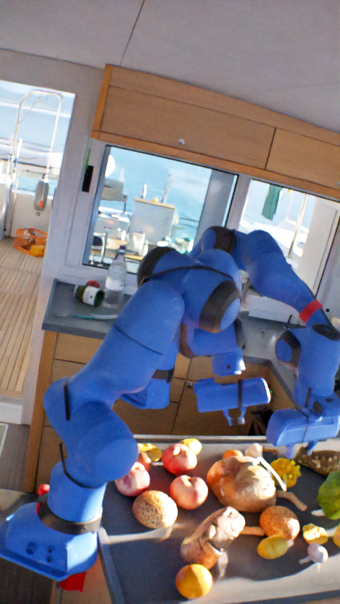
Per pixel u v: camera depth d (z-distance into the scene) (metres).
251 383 1.420
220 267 1.052
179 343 1.348
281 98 1.780
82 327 2.218
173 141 2.263
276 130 2.306
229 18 0.870
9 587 1.883
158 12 0.959
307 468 1.598
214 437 1.632
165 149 2.266
